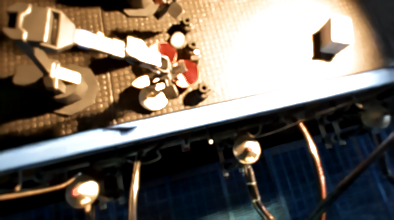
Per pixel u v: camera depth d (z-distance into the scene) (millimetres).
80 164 1355
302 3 1148
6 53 921
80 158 1446
